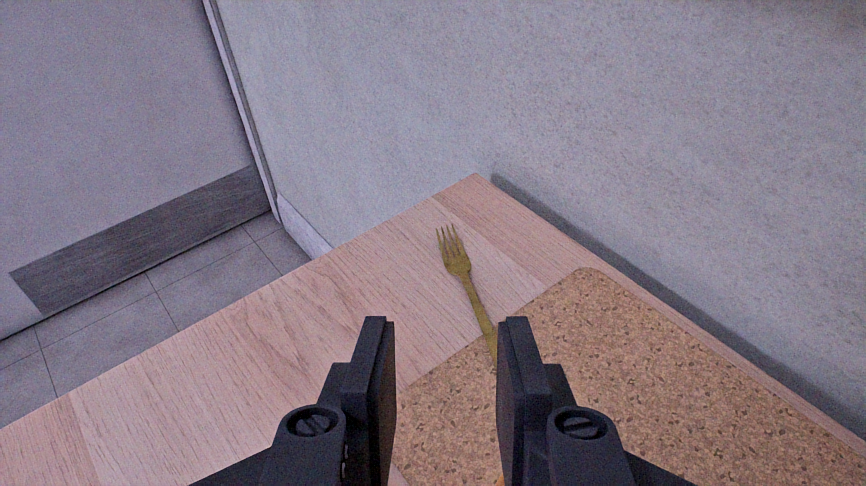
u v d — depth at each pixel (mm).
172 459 478
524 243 632
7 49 1208
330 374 133
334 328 565
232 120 1606
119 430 500
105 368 1456
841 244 422
